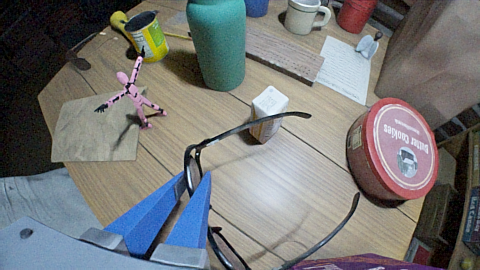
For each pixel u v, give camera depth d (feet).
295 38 1.412
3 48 3.391
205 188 0.412
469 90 0.576
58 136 1.079
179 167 1.005
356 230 0.837
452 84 0.661
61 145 1.050
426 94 0.852
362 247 0.794
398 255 0.743
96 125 1.110
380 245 0.785
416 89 0.889
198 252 0.199
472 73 0.515
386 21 2.567
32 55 4.450
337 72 1.264
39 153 3.558
